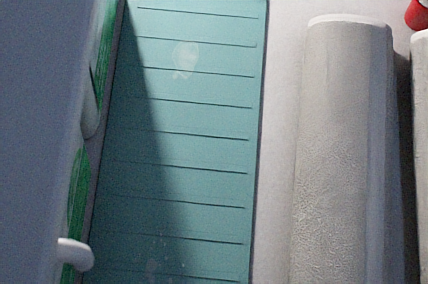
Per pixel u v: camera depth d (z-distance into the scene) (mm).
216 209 758
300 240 720
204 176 771
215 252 741
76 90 343
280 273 739
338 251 703
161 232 747
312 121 765
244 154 781
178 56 823
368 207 725
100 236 745
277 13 851
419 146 766
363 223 716
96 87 719
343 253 703
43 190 323
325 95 770
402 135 797
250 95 807
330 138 751
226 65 820
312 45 799
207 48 828
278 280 736
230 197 763
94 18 371
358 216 719
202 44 829
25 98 339
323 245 708
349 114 759
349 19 796
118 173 770
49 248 316
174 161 776
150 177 769
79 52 349
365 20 797
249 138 788
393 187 775
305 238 718
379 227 722
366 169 738
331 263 699
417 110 780
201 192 764
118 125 790
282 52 832
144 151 780
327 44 789
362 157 743
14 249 313
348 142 747
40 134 333
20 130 333
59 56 348
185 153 780
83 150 679
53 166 327
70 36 352
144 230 748
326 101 768
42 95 340
